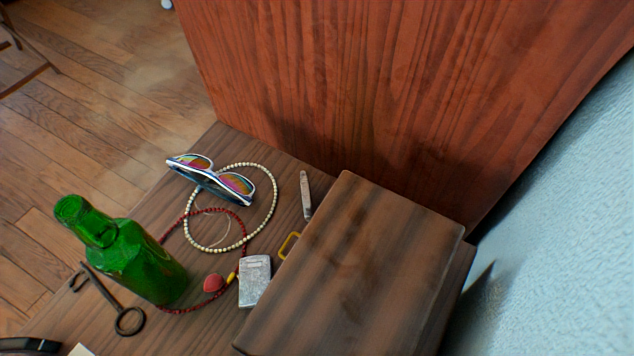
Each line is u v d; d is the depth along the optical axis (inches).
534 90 15.25
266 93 26.09
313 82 22.40
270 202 22.03
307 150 29.14
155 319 18.77
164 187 22.77
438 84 17.64
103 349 18.07
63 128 72.80
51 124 73.43
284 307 14.88
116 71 80.66
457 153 20.50
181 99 75.84
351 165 27.32
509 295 15.12
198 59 27.84
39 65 77.18
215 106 32.27
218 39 24.30
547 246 13.65
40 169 67.86
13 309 55.00
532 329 11.48
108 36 86.95
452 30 15.20
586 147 14.60
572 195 13.63
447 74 16.95
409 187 25.50
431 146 21.17
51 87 78.79
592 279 9.54
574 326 9.30
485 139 18.68
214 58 26.27
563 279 11.09
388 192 17.45
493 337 14.52
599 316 8.57
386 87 19.54
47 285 56.64
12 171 67.79
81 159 68.78
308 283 15.34
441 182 23.21
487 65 15.55
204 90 76.98
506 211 23.17
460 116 18.41
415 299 14.91
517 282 14.95
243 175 23.07
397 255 15.86
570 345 9.08
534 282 13.20
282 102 25.86
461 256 20.02
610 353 7.79
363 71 19.54
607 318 8.30
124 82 78.82
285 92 24.75
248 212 21.72
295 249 16.11
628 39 12.32
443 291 19.10
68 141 71.07
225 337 18.24
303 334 14.35
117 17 90.64
